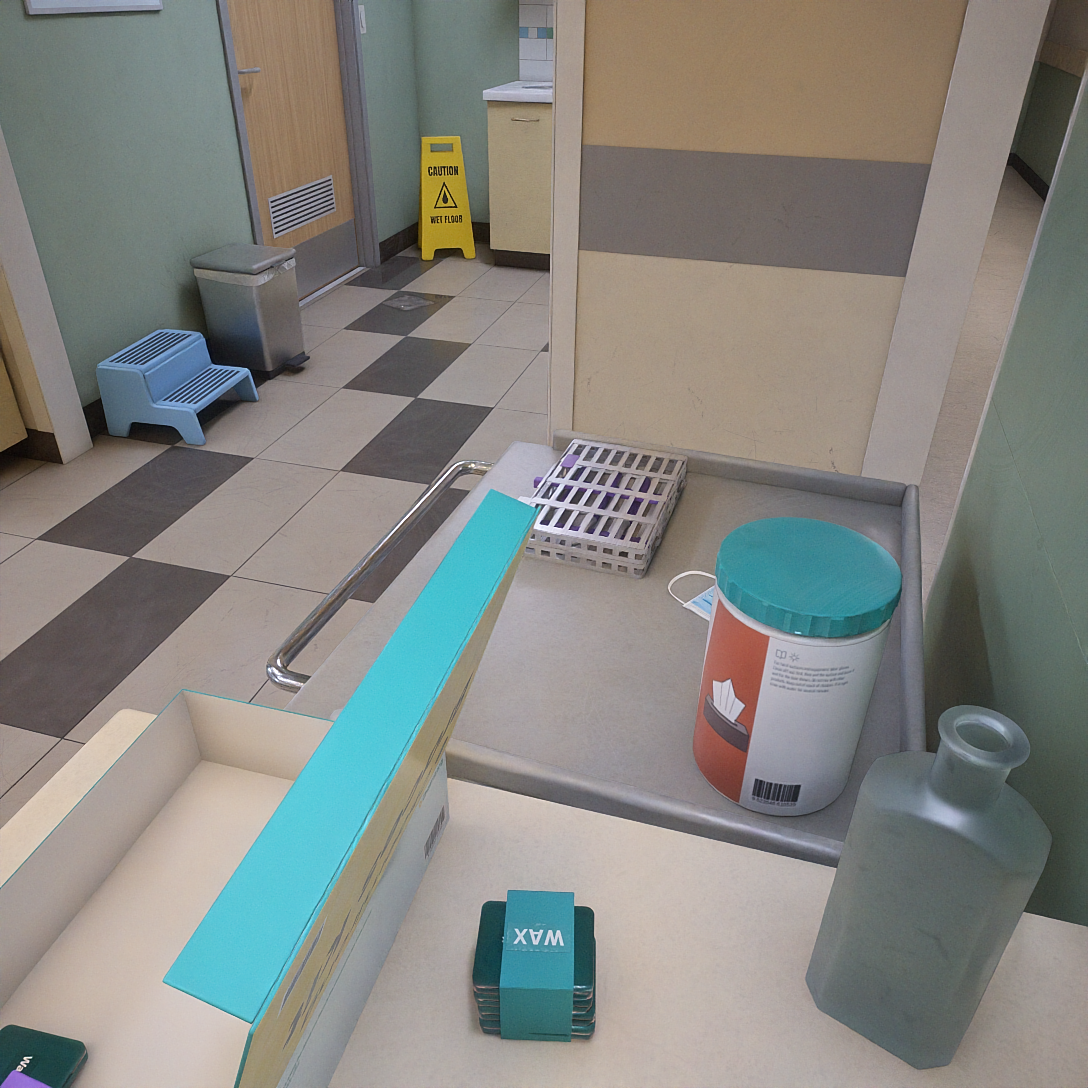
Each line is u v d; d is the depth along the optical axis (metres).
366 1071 0.398
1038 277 0.827
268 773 0.542
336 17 4.146
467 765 0.609
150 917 0.460
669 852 0.500
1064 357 0.712
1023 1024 0.420
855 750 0.594
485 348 3.742
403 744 0.268
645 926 0.461
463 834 0.510
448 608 0.321
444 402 3.260
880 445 2.034
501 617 0.774
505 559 0.354
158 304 3.194
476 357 3.652
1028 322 0.836
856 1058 0.406
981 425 0.961
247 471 2.789
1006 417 0.859
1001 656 0.750
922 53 1.647
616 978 0.437
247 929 0.211
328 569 2.331
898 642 0.750
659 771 0.625
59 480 2.727
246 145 3.515
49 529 2.486
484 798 0.532
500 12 4.614
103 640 2.073
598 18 1.765
